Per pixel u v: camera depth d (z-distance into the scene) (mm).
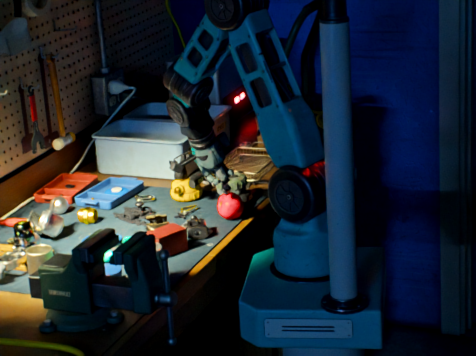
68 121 2999
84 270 2131
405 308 4041
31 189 2862
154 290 2121
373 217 3976
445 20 3645
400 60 3760
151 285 2108
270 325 2184
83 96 3062
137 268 2092
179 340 3026
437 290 3971
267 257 2414
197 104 2411
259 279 2311
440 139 3776
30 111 2831
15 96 2768
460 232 3868
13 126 2768
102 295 2155
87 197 2832
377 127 3865
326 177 2092
